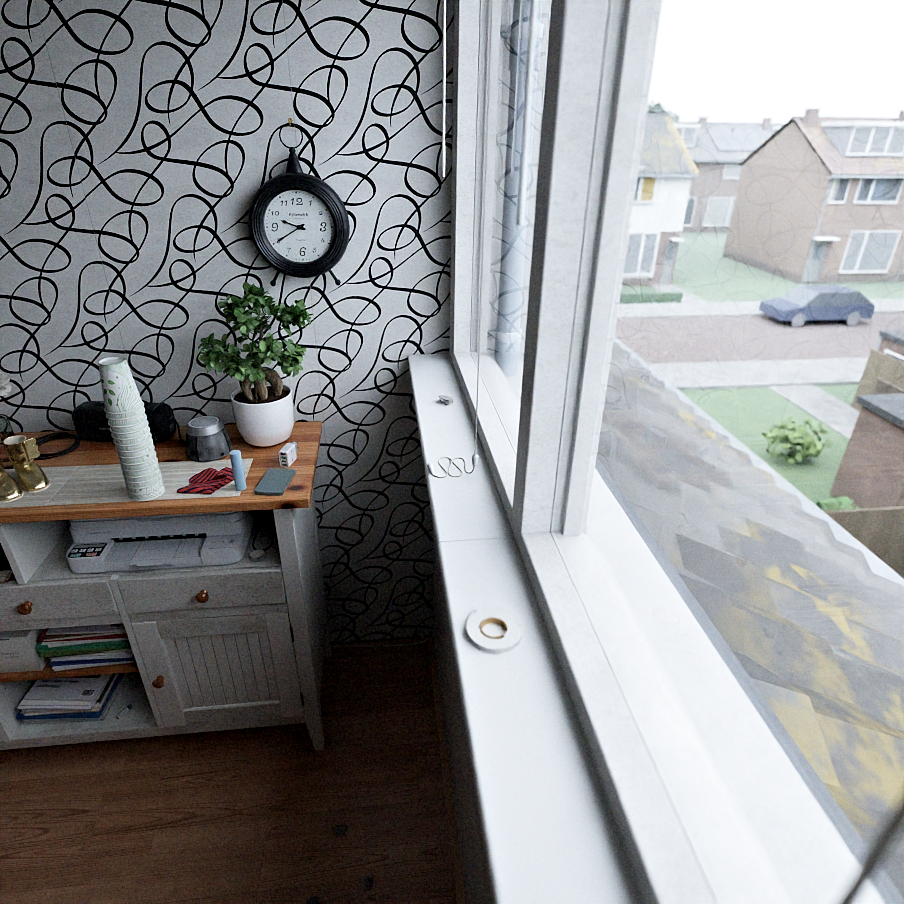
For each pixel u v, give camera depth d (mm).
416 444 1925
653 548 1227
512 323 1636
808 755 1060
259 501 1419
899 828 201
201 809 1732
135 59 1371
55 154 1441
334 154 1508
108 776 1817
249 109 1442
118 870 1587
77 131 1424
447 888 1558
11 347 1642
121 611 1556
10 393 1701
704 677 768
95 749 1896
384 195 1566
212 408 1790
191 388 1754
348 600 2201
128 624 1579
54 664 1666
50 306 1603
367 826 1695
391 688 2116
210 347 1544
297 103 1447
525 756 635
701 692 747
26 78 1365
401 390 1831
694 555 1687
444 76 1335
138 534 1552
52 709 1747
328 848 1642
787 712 1103
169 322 1657
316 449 1652
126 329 1653
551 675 731
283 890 1550
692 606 1077
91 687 1783
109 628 1645
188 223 1545
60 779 1807
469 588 868
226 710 1770
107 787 1787
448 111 1491
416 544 2115
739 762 664
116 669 1679
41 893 1538
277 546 1631
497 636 774
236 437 1710
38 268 1556
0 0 1296
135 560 1509
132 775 1821
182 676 1697
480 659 752
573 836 563
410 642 2306
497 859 545
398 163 1534
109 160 1459
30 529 1515
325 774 1831
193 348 1699
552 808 587
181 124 1441
